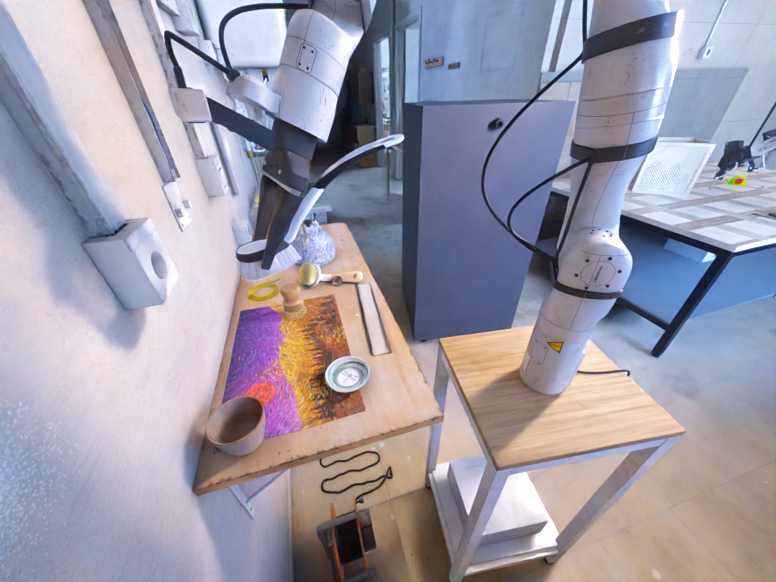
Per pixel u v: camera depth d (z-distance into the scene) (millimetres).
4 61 262
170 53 280
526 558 895
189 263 624
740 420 1386
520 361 676
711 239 1372
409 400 592
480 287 1606
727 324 1938
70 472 273
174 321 515
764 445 1289
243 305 878
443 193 1298
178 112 269
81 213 338
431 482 1075
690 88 2405
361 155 384
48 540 244
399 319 2067
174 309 523
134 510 342
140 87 521
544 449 510
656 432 530
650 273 2044
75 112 371
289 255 419
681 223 1522
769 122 2885
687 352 1745
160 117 620
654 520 1077
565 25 1919
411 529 1072
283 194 341
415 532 1065
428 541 1042
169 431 439
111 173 419
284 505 1030
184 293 574
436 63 3268
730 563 976
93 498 292
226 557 541
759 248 1379
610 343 1822
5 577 211
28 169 290
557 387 589
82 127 378
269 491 885
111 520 308
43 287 282
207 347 634
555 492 1159
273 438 533
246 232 1064
